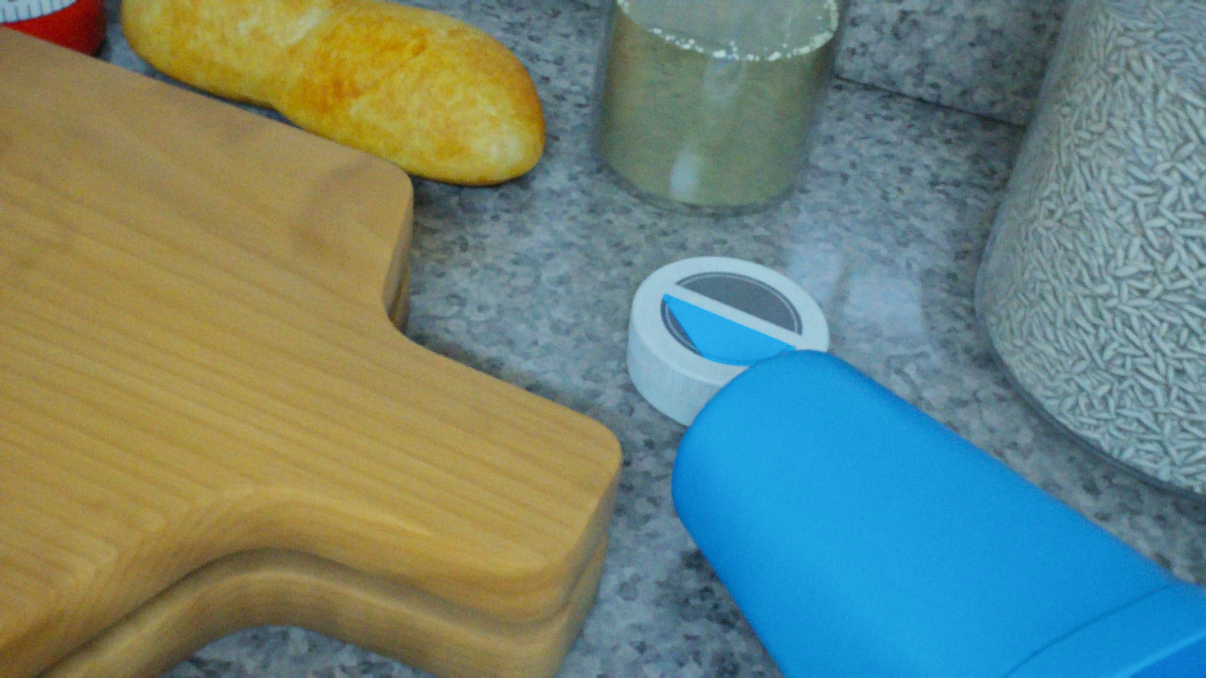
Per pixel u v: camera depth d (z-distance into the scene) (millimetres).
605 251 398
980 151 461
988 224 430
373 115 397
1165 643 233
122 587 254
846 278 402
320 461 269
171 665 279
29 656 244
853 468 268
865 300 395
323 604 283
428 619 275
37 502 255
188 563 266
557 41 482
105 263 305
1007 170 454
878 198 434
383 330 299
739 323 353
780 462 276
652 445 342
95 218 316
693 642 300
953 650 237
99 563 247
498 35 480
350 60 399
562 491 271
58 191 321
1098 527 261
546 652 277
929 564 248
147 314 294
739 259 403
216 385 281
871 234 419
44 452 264
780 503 271
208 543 267
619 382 358
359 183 337
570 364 361
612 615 303
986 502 261
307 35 407
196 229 317
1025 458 355
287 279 308
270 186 332
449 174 397
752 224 416
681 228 410
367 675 285
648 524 323
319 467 268
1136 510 346
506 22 488
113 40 448
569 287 384
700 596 309
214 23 412
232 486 263
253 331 294
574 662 293
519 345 364
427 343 360
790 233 415
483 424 282
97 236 311
